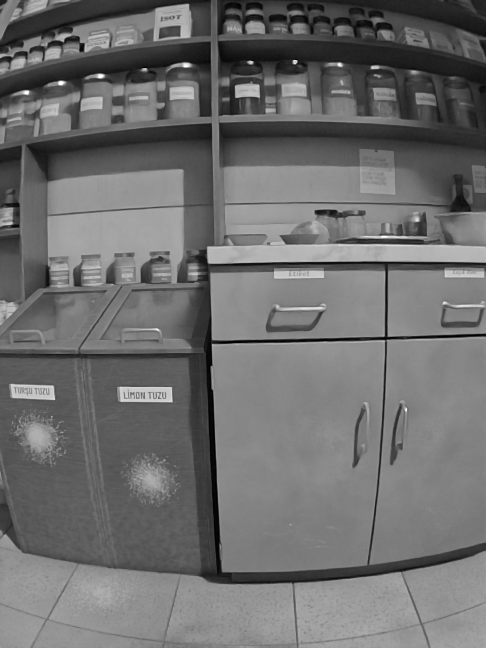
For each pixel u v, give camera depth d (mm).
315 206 1533
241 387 1017
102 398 1116
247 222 1547
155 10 1449
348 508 1045
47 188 1543
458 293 976
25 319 1363
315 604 1018
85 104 1342
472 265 968
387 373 1003
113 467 1138
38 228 1487
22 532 1180
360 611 964
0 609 862
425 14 1367
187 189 1532
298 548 1063
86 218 1562
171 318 1572
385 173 1501
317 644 853
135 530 1159
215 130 1315
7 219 1411
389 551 1059
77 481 1147
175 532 1155
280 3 1432
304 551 1064
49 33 1385
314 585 1103
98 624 913
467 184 1493
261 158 1511
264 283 989
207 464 1127
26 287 1407
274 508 1050
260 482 1043
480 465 1023
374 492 1038
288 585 1113
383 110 1322
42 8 1334
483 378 997
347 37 1265
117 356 1102
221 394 1021
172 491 1140
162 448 1126
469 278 971
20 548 1215
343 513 1047
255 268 986
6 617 833
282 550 1065
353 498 1042
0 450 1147
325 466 1034
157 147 1517
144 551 1167
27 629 811
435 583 1019
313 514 1050
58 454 1140
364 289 983
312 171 1511
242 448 1034
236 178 1522
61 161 1532
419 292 980
